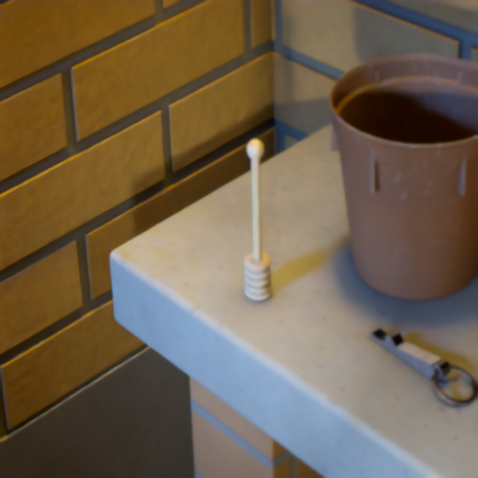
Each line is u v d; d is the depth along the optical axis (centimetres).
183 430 146.9
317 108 134.2
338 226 108.6
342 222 108.9
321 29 130.1
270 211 111.7
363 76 102.9
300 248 106.8
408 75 103.4
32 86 120.6
